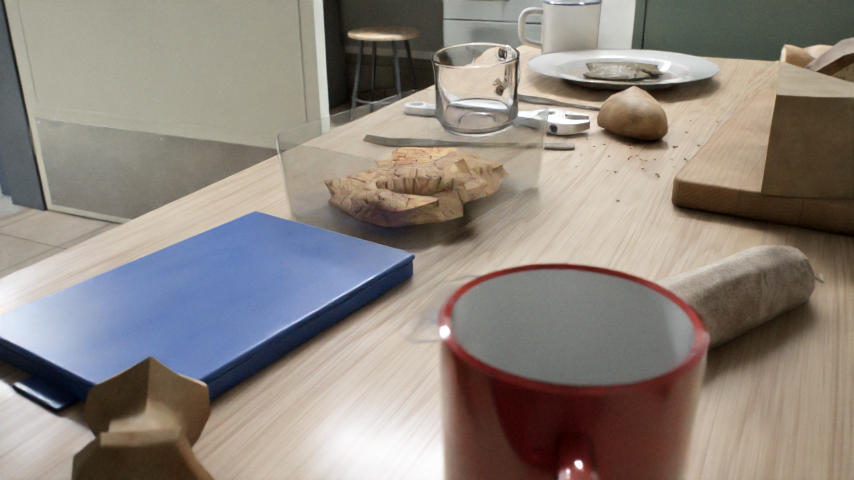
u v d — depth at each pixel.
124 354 0.378
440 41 3.784
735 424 0.347
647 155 0.717
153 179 2.446
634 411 0.207
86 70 2.404
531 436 0.212
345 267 0.467
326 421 0.351
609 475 0.214
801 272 0.434
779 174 0.545
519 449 0.216
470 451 0.229
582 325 0.279
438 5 3.725
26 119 2.591
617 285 0.268
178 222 0.575
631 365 0.273
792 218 0.553
